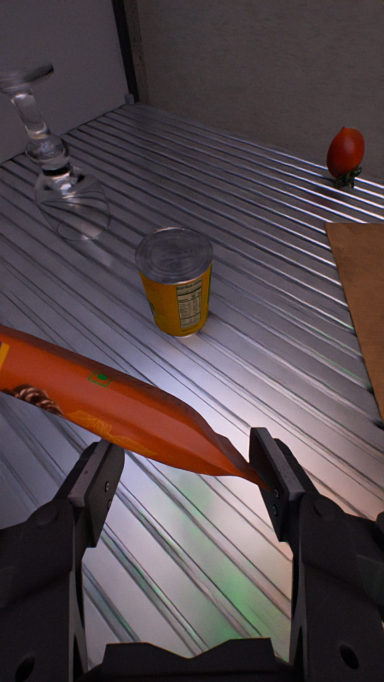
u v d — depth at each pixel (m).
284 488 0.070
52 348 0.103
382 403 0.234
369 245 0.341
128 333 0.290
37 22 0.417
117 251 0.351
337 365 0.258
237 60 0.642
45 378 0.085
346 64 0.528
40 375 0.085
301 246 0.346
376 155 0.604
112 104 0.585
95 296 0.312
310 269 0.325
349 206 0.389
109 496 0.086
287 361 0.262
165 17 0.675
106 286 0.320
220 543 0.198
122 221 0.388
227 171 0.451
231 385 0.262
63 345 0.292
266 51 0.594
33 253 0.354
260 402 0.245
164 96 0.840
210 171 0.448
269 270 0.335
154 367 0.262
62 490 0.074
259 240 0.354
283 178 0.430
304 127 0.655
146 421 0.083
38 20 0.417
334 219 0.372
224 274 0.324
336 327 0.280
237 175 0.444
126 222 0.384
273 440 0.093
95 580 0.181
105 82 0.548
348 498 0.200
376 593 0.056
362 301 0.293
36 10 0.409
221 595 0.183
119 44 0.528
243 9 0.568
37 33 0.424
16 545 0.058
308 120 0.639
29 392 0.084
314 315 0.289
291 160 0.459
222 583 0.178
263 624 0.167
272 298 0.302
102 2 0.468
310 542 0.054
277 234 0.360
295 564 0.065
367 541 0.059
